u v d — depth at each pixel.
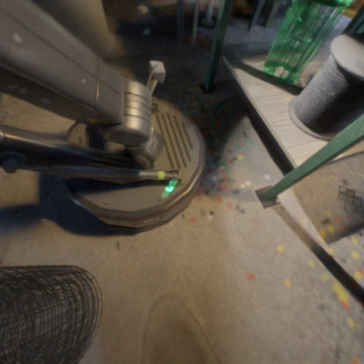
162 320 0.631
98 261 0.693
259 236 0.790
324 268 0.756
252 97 0.856
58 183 0.813
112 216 0.533
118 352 0.587
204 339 0.620
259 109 0.828
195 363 0.592
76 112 0.182
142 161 0.384
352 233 0.835
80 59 0.160
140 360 0.584
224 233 0.783
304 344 0.641
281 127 0.787
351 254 0.792
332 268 0.759
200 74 1.239
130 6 1.543
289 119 0.814
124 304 0.642
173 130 0.685
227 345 0.619
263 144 1.018
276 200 0.868
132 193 0.564
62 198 0.786
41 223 0.734
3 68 0.121
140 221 0.557
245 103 1.152
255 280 0.713
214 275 0.708
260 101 0.849
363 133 0.426
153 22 1.471
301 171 0.621
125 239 0.736
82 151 0.389
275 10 1.499
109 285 0.662
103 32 1.110
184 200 0.598
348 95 0.622
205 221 0.798
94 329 0.576
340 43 0.626
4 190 0.779
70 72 0.151
